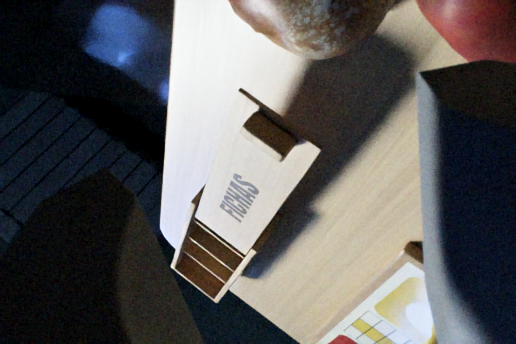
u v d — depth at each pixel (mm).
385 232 433
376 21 257
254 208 445
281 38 280
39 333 53
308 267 572
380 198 404
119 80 1090
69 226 76
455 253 85
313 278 585
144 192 1935
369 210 424
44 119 2019
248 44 368
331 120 373
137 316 60
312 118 384
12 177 1897
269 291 700
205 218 528
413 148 343
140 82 1042
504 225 68
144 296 67
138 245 71
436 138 82
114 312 52
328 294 591
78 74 1190
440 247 94
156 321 70
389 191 391
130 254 66
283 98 388
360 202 424
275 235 565
